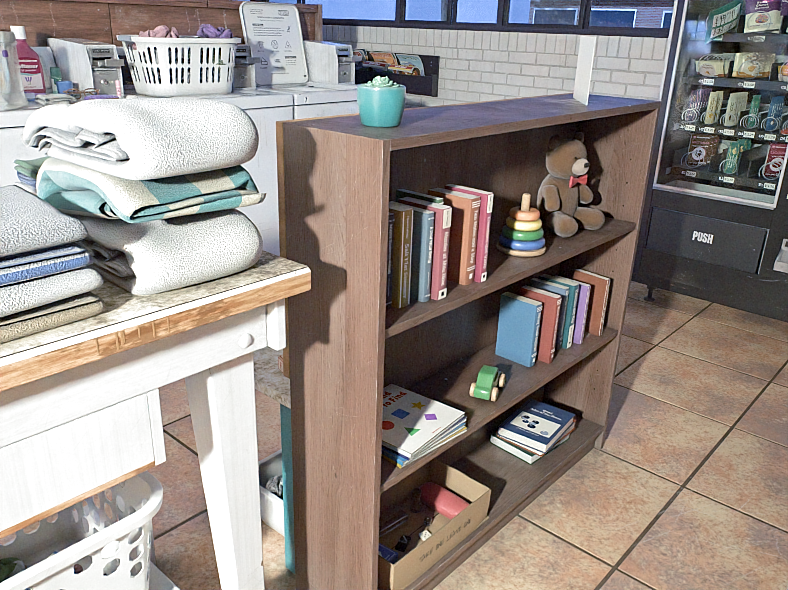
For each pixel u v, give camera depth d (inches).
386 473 52.37
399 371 63.11
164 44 106.85
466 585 63.55
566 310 72.55
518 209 62.23
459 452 75.78
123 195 33.75
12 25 109.39
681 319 124.38
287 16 143.77
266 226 125.76
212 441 44.05
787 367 107.67
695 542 69.90
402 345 62.36
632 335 117.13
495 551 67.80
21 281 30.40
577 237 68.29
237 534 47.10
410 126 46.52
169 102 36.39
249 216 122.26
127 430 36.46
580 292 73.30
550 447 74.49
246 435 45.17
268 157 121.88
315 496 55.39
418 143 43.21
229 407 43.40
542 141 71.08
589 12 159.55
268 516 68.96
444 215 49.15
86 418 34.47
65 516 55.78
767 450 85.86
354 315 46.48
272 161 122.78
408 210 47.47
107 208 35.30
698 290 119.18
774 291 110.96
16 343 29.97
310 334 50.34
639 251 124.58
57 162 38.53
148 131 33.00
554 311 68.34
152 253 35.00
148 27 125.83
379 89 44.43
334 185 44.54
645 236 123.12
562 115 55.68
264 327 41.77
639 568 66.26
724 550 68.95
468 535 64.76
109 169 33.67
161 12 126.89
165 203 34.60
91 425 34.79
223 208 36.79
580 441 80.18
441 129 45.65
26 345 29.83
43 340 30.33
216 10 135.01
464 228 53.19
